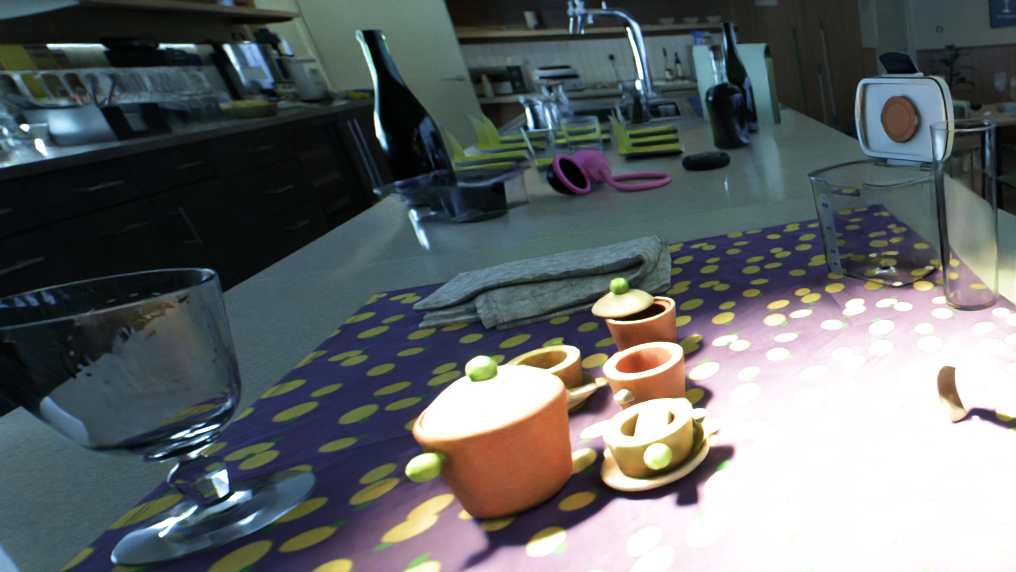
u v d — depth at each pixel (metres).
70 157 1.904
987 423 0.461
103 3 2.722
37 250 1.779
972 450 0.433
